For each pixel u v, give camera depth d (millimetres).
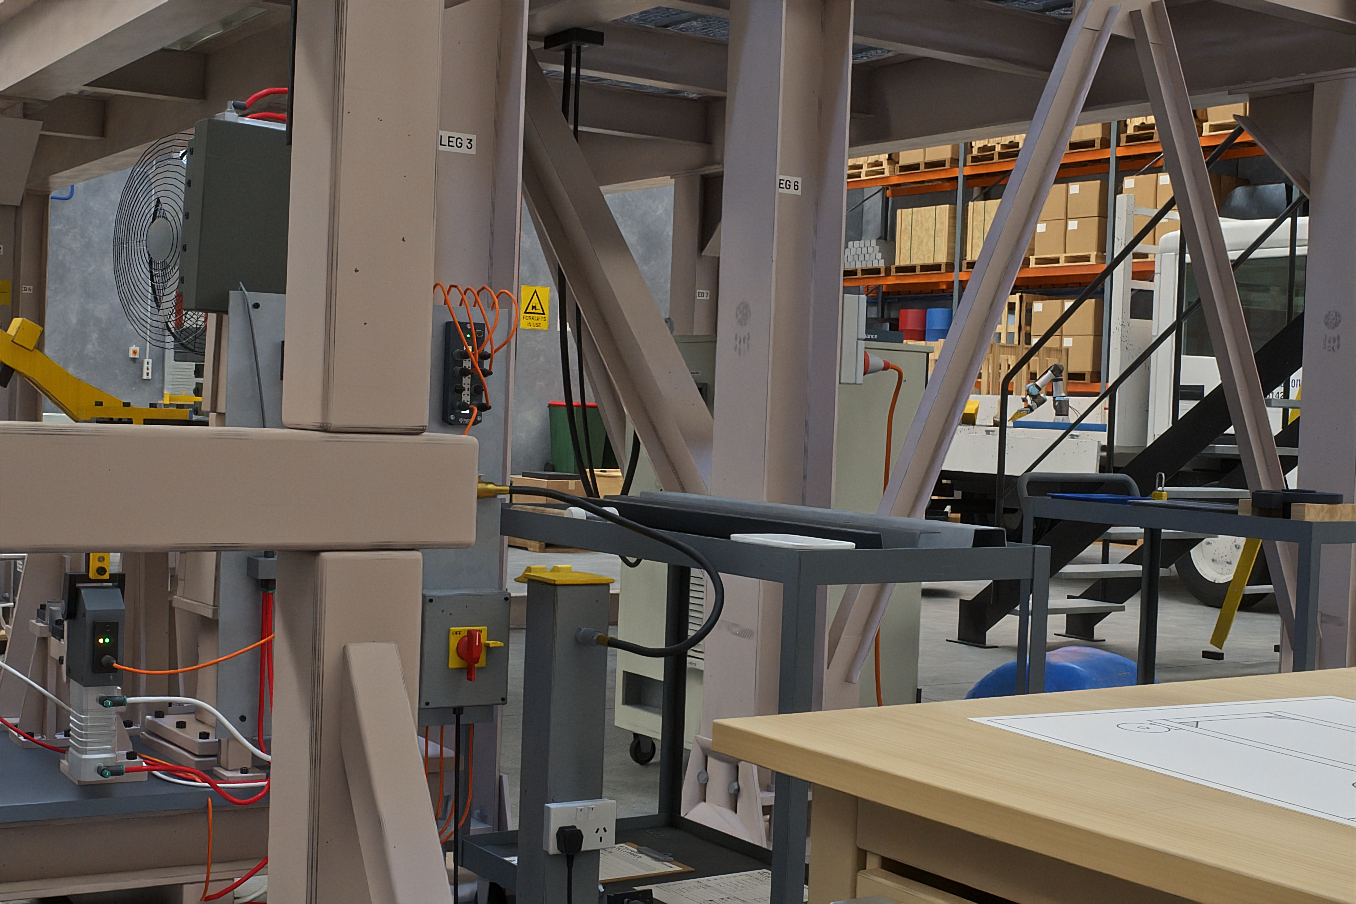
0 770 2657
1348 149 5276
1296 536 4014
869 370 4293
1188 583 10363
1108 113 6169
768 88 4040
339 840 1517
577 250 4927
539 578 2825
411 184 1530
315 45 1526
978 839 871
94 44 5619
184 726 2824
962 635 8183
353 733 1491
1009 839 797
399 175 1523
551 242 4933
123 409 2918
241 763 2692
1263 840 746
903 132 7102
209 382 2853
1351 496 5247
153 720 2883
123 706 2628
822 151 4187
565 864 2816
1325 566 5317
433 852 1454
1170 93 4867
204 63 7536
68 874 2560
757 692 4042
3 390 7132
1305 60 5525
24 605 3010
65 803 2481
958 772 868
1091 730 998
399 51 1518
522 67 3642
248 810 2699
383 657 1523
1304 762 923
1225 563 10198
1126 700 1116
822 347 4173
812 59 4179
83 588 2509
